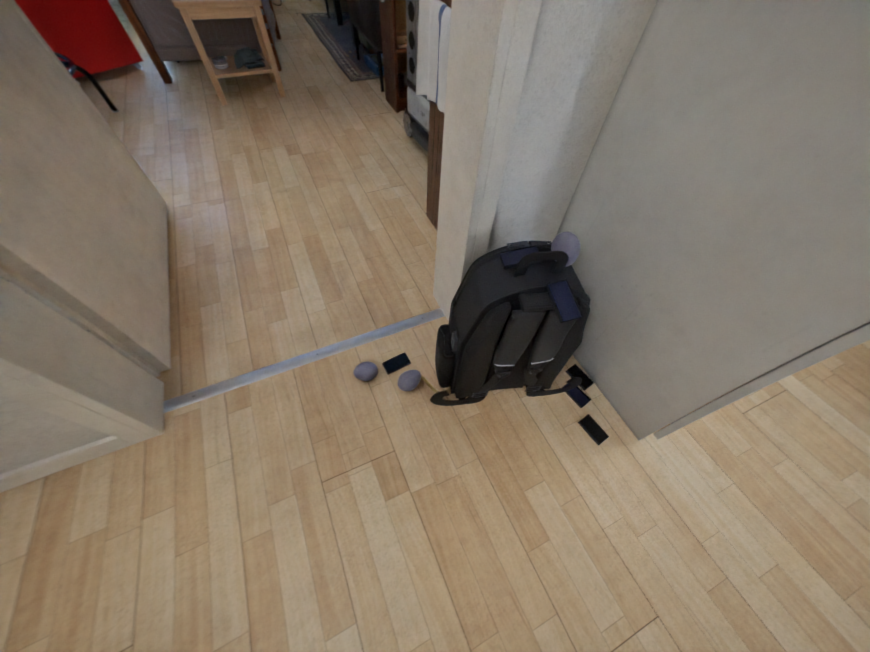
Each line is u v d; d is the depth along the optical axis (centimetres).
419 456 93.7
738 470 95.7
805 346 57.3
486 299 72.0
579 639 73.6
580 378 98.5
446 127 76.9
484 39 55.9
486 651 71.7
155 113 195.0
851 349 121.9
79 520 81.9
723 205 61.0
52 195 81.9
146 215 125.9
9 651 69.9
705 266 66.9
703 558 83.3
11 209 69.4
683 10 58.2
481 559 80.7
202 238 138.9
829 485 95.0
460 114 69.8
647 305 81.8
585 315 73.1
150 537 80.3
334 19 308.0
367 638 71.9
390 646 71.4
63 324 73.6
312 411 99.5
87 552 78.5
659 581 80.2
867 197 46.9
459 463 93.2
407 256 138.3
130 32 259.1
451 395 104.6
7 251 65.2
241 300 121.6
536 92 64.3
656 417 90.3
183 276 126.7
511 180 78.8
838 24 45.2
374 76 241.1
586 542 83.8
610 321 94.4
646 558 82.6
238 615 73.1
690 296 71.5
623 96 71.1
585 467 94.1
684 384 79.5
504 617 74.9
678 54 60.4
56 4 188.4
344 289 126.8
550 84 64.3
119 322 87.6
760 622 77.5
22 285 69.1
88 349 77.7
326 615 73.6
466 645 72.0
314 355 109.9
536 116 68.3
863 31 43.7
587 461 95.0
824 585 82.2
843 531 88.9
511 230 92.9
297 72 239.3
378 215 152.5
